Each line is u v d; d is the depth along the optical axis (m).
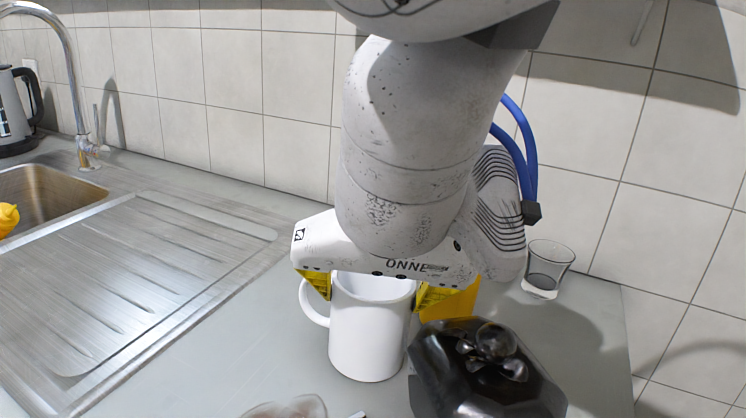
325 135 0.744
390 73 0.165
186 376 0.412
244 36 0.754
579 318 0.507
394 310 0.374
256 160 0.850
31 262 0.589
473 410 0.284
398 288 0.433
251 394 0.396
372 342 0.387
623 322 0.499
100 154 0.869
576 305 0.531
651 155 0.499
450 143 0.166
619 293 0.555
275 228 0.698
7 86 0.971
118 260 0.605
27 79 1.159
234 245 0.650
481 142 0.180
